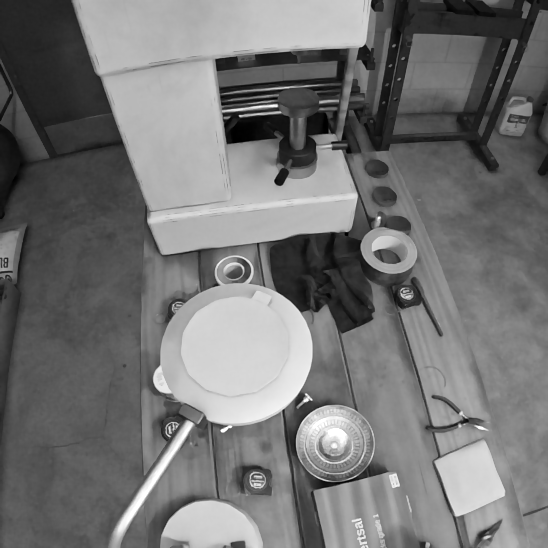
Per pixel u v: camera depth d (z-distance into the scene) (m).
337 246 0.932
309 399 0.769
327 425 0.750
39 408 1.648
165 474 0.714
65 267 2.035
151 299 0.907
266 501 0.688
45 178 2.399
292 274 0.930
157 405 0.783
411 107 2.575
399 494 0.641
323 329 0.861
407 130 2.529
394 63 1.999
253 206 0.871
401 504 0.632
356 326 0.859
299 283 0.912
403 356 0.824
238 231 0.926
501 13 1.741
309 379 0.806
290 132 0.840
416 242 0.972
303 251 0.959
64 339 1.823
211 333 0.435
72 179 2.378
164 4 0.498
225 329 0.437
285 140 0.884
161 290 0.919
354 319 0.854
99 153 2.491
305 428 0.739
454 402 0.769
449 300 0.888
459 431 0.738
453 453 0.712
